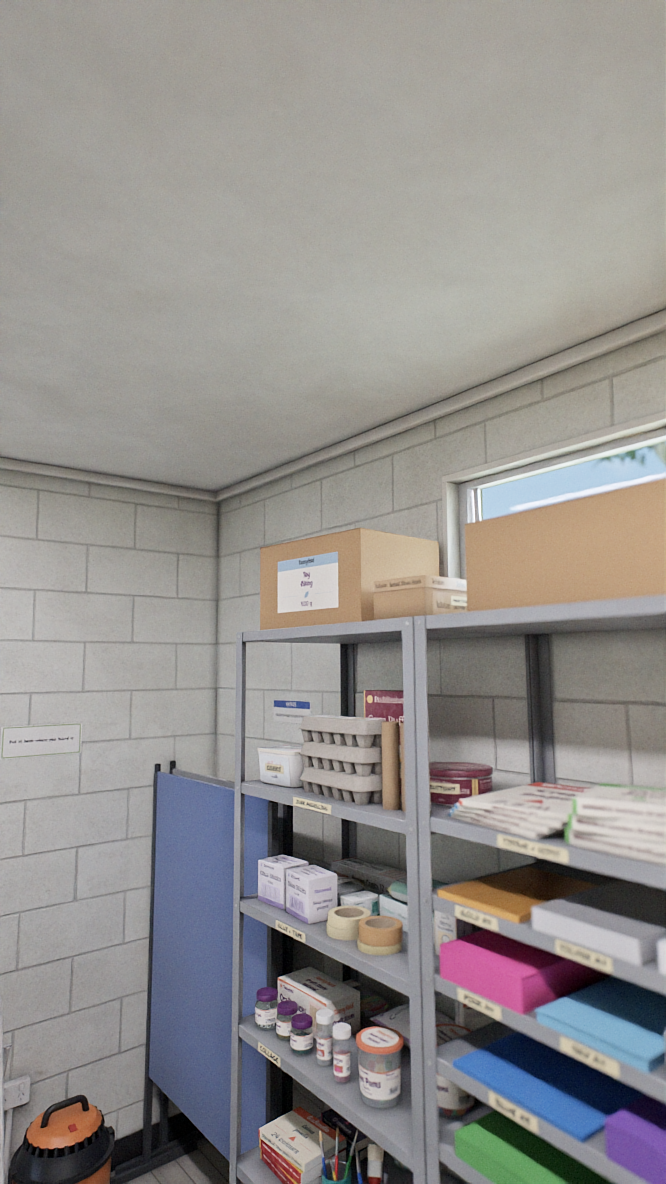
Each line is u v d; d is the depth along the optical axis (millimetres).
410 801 1645
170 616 3208
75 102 1080
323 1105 2531
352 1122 1739
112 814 2976
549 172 1233
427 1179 1542
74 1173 2412
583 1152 1273
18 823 2761
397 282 1567
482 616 1516
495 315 1717
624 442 1833
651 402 1736
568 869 1778
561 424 1930
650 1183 1182
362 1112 1734
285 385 2123
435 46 987
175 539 3257
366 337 1822
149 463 2910
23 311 1689
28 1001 2732
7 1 925
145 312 1692
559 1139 1310
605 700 1780
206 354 1914
